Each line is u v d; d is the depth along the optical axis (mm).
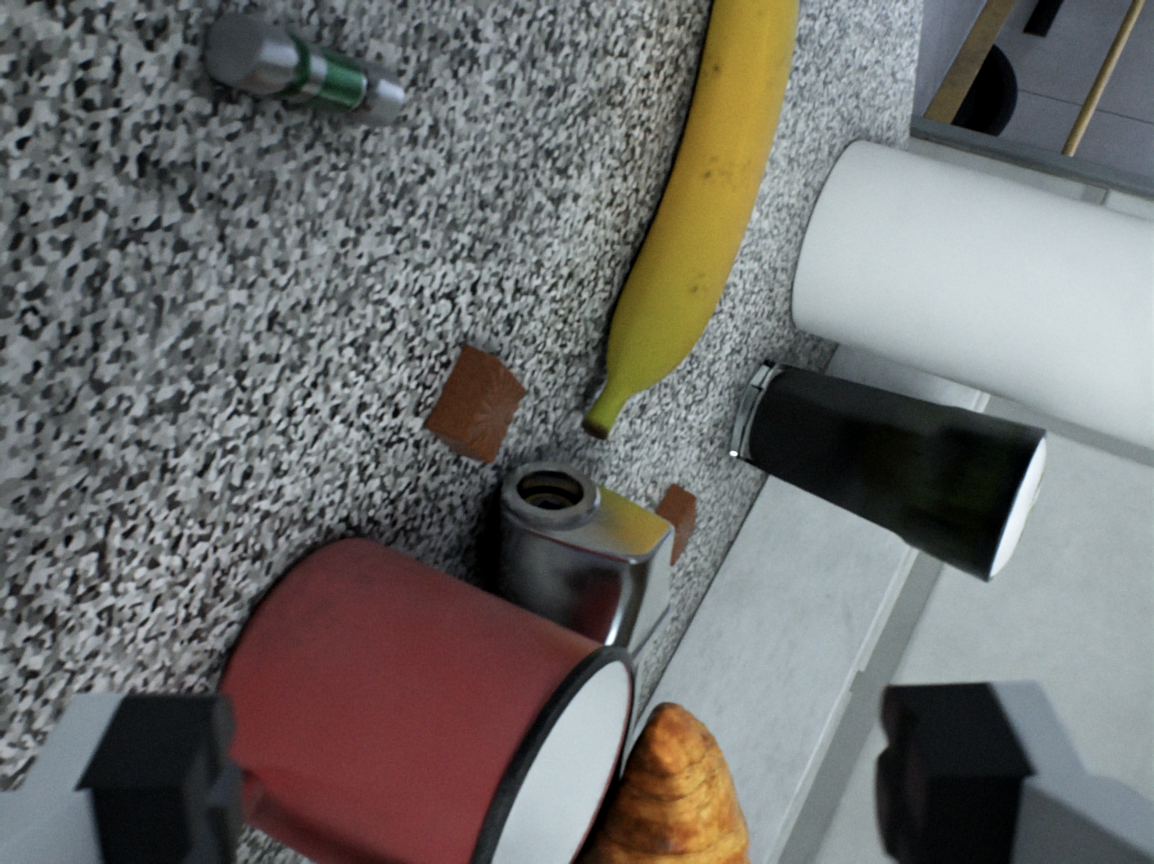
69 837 116
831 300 683
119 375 265
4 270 231
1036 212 649
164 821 119
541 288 424
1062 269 631
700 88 473
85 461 265
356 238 323
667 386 568
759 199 593
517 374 430
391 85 292
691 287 470
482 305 393
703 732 478
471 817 303
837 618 728
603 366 494
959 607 746
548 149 396
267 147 282
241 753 328
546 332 439
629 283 479
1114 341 622
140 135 248
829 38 604
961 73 5155
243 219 283
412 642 324
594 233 447
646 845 458
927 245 654
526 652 324
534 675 317
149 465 283
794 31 468
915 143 949
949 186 665
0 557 253
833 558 749
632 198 465
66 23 225
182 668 319
